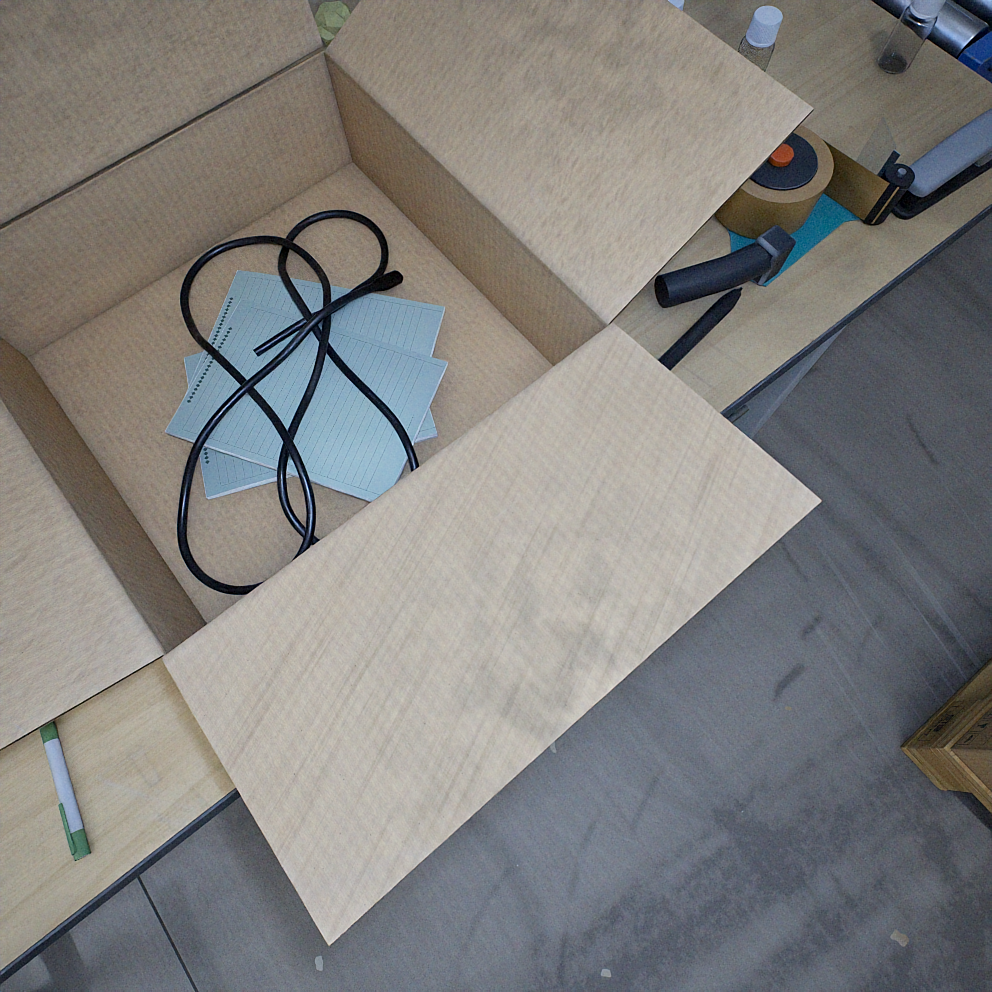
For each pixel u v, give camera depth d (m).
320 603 0.426
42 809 0.512
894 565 1.482
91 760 0.524
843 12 0.797
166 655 0.419
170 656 0.419
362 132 0.652
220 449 0.579
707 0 0.808
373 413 0.592
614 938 1.248
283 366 0.607
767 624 1.441
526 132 0.532
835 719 1.374
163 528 0.583
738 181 0.472
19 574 0.427
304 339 0.617
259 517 0.585
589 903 1.267
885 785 1.331
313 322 0.601
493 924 1.258
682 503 0.435
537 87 0.529
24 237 0.559
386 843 0.367
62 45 0.494
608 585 0.417
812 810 1.317
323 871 0.364
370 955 1.244
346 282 0.670
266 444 0.580
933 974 1.223
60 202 0.557
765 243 0.624
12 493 0.454
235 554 0.574
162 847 0.502
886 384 1.637
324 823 0.373
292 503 0.589
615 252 0.503
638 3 0.502
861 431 1.595
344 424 0.588
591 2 0.515
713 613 1.451
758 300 0.661
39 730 0.532
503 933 1.252
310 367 0.607
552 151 0.524
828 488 1.546
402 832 0.369
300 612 0.424
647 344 0.646
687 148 0.485
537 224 0.527
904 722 1.370
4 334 0.611
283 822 0.375
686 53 0.488
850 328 1.693
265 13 0.560
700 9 0.803
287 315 0.626
